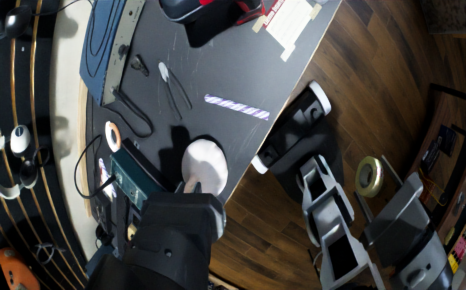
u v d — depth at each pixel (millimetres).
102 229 495
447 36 625
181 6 114
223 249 1513
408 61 860
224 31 282
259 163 998
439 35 673
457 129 602
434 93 849
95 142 397
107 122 350
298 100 984
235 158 341
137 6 254
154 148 361
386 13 809
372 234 156
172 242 108
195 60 300
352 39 921
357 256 314
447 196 414
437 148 712
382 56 906
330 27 927
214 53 294
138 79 322
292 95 1073
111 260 51
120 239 469
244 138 328
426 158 800
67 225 339
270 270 1539
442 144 696
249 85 302
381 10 813
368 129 1058
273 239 1402
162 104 330
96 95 266
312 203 623
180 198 184
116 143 361
